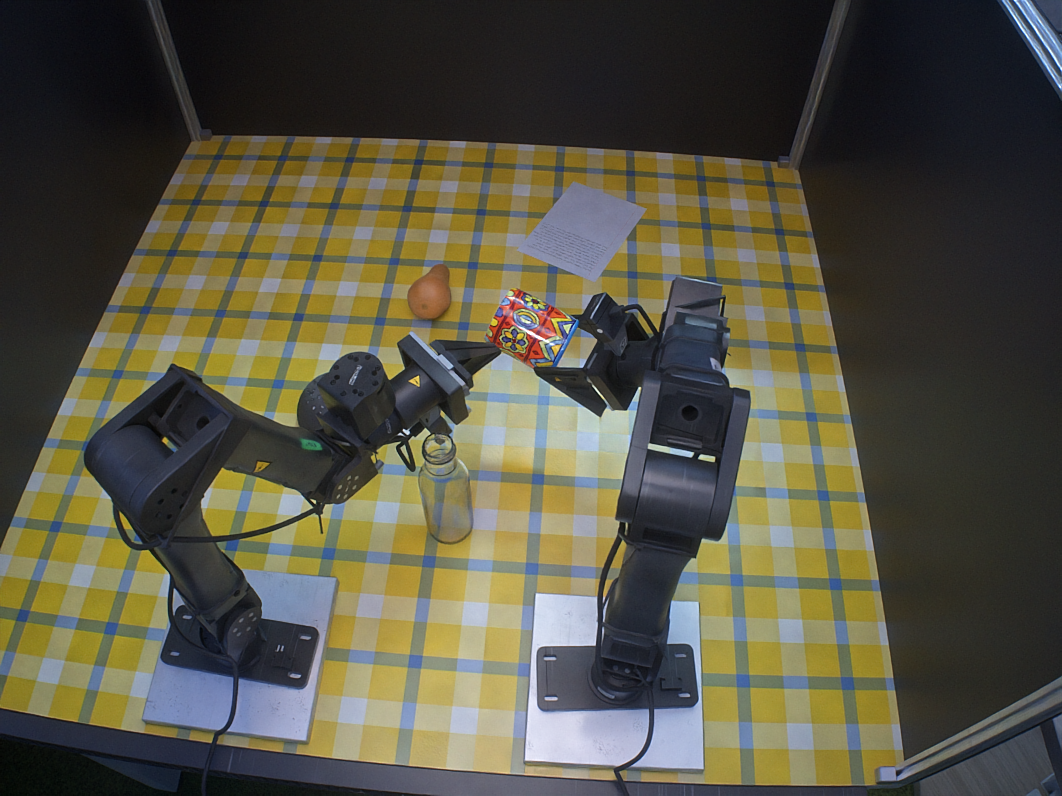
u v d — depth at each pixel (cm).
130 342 123.4
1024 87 71.8
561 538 105.8
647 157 151.7
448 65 139.7
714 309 91.0
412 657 96.1
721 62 135.6
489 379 120.5
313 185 145.4
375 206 142.2
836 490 110.6
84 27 111.3
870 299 112.2
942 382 88.8
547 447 113.8
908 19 99.5
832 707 93.1
